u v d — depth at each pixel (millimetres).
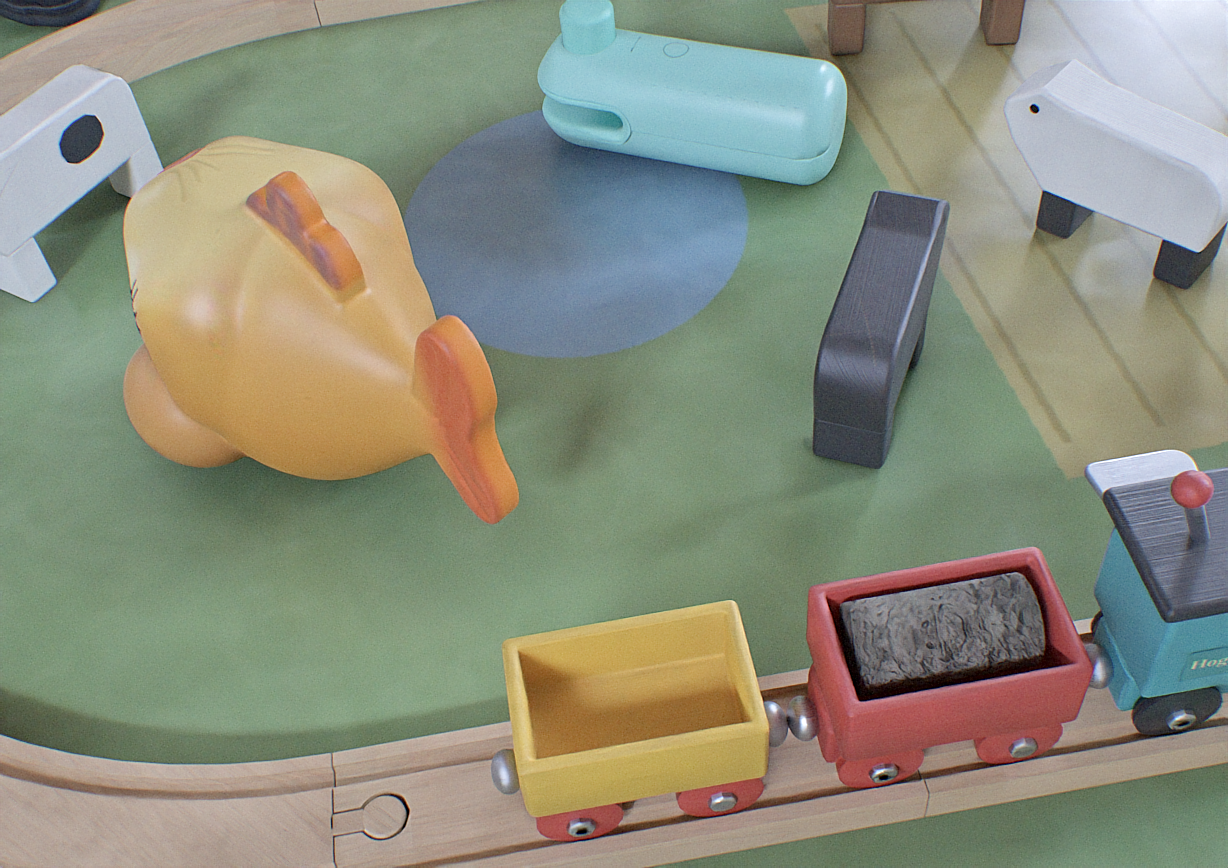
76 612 402
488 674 375
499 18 587
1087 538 386
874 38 553
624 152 508
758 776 312
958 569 320
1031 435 412
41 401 460
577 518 407
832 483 407
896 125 515
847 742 307
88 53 576
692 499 408
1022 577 314
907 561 387
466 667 377
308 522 416
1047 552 385
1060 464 404
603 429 429
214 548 412
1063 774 331
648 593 388
